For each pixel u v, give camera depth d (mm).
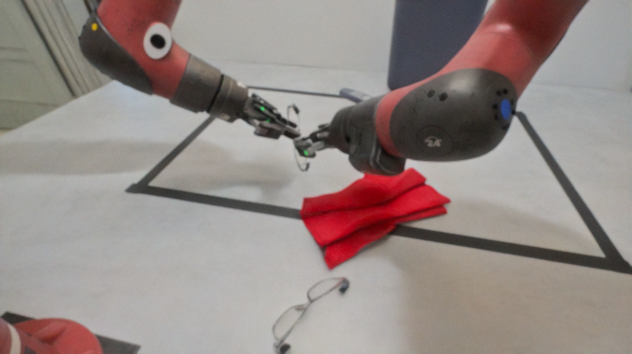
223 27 1218
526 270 483
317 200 584
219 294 449
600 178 667
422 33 858
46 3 1644
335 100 984
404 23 859
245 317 422
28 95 2020
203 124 856
